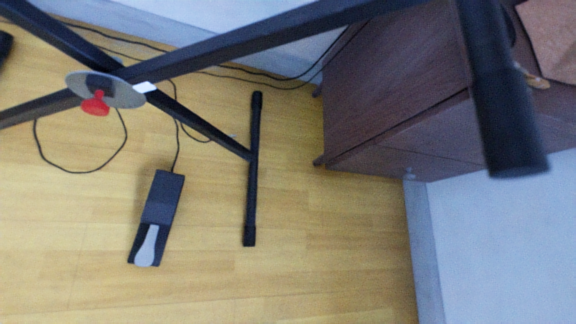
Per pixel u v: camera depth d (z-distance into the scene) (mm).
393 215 1054
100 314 621
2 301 564
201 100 861
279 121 959
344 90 766
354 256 934
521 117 180
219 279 742
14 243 595
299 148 962
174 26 799
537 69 485
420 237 1008
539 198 706
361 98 685
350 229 957
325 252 894
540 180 709
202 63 350
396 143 606
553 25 479
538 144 175
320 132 1019
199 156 811
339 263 904
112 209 686
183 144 801
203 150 821
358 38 734
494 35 204
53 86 706
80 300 614
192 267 724
